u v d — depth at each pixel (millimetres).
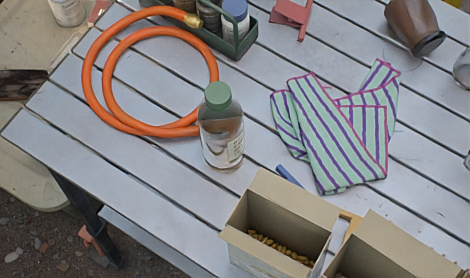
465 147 1151
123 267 1821
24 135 1175
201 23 1185
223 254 1088
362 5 1264
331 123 1153
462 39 1232
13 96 1634
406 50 1231
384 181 1131
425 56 1220
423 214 1108
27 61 1691
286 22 1247
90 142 1168
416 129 1167
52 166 1152
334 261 921
